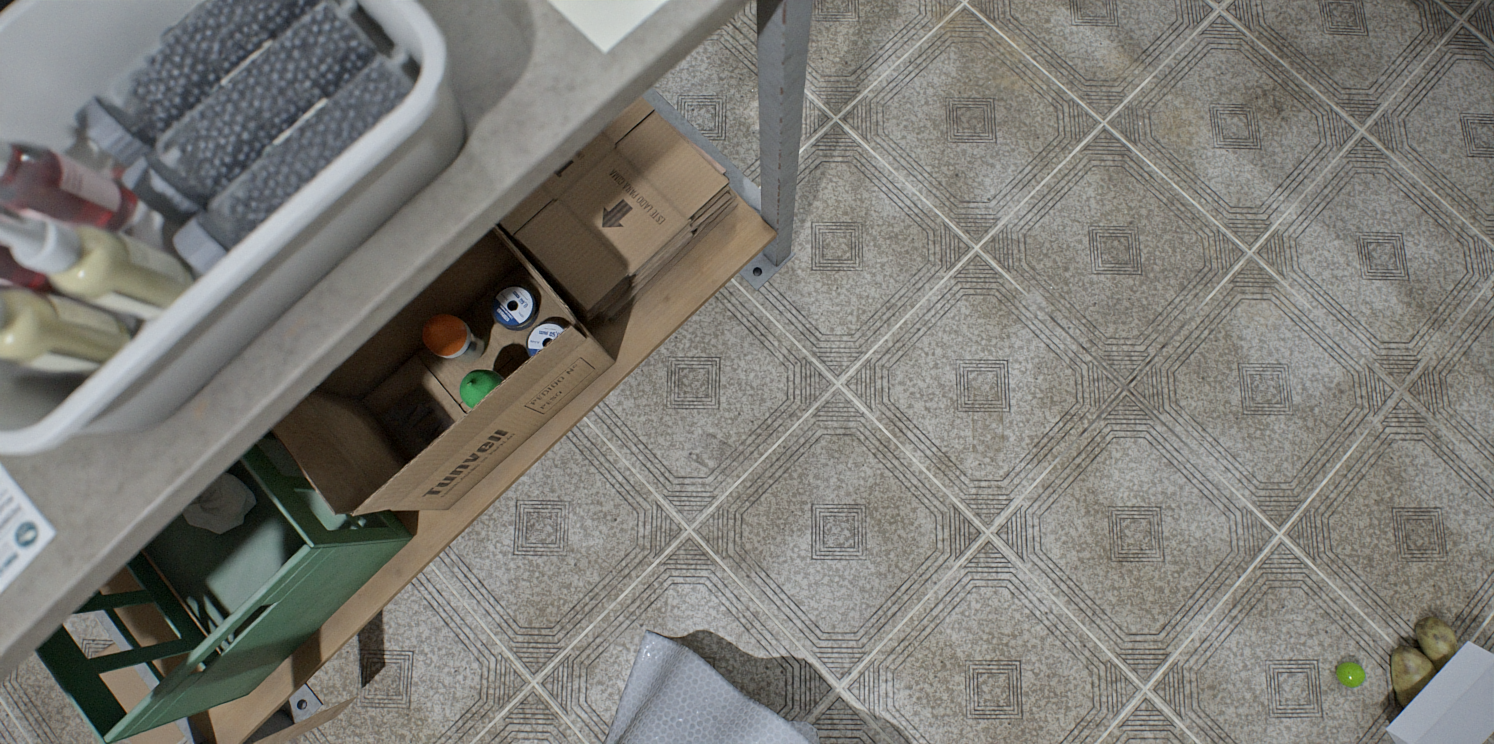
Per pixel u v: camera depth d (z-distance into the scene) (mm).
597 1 452
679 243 1024
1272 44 1325
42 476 405
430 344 946
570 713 1136
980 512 1184
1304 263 1252
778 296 1247
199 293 345
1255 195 1274
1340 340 1229
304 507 824
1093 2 1340
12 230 320
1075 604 1159
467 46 448
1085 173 1282
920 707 1135
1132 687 1137
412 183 416
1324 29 1330
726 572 1171
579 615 1161
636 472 1200
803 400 1217
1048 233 1264
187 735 989
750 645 1152
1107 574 1167
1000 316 1239
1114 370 1222
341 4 450
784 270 1255
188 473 405
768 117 790
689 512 1187
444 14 452
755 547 1177
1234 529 1177
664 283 1076
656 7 451
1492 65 1317
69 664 780
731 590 1166
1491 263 1251
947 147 1292
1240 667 1141
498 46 448
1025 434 1205
